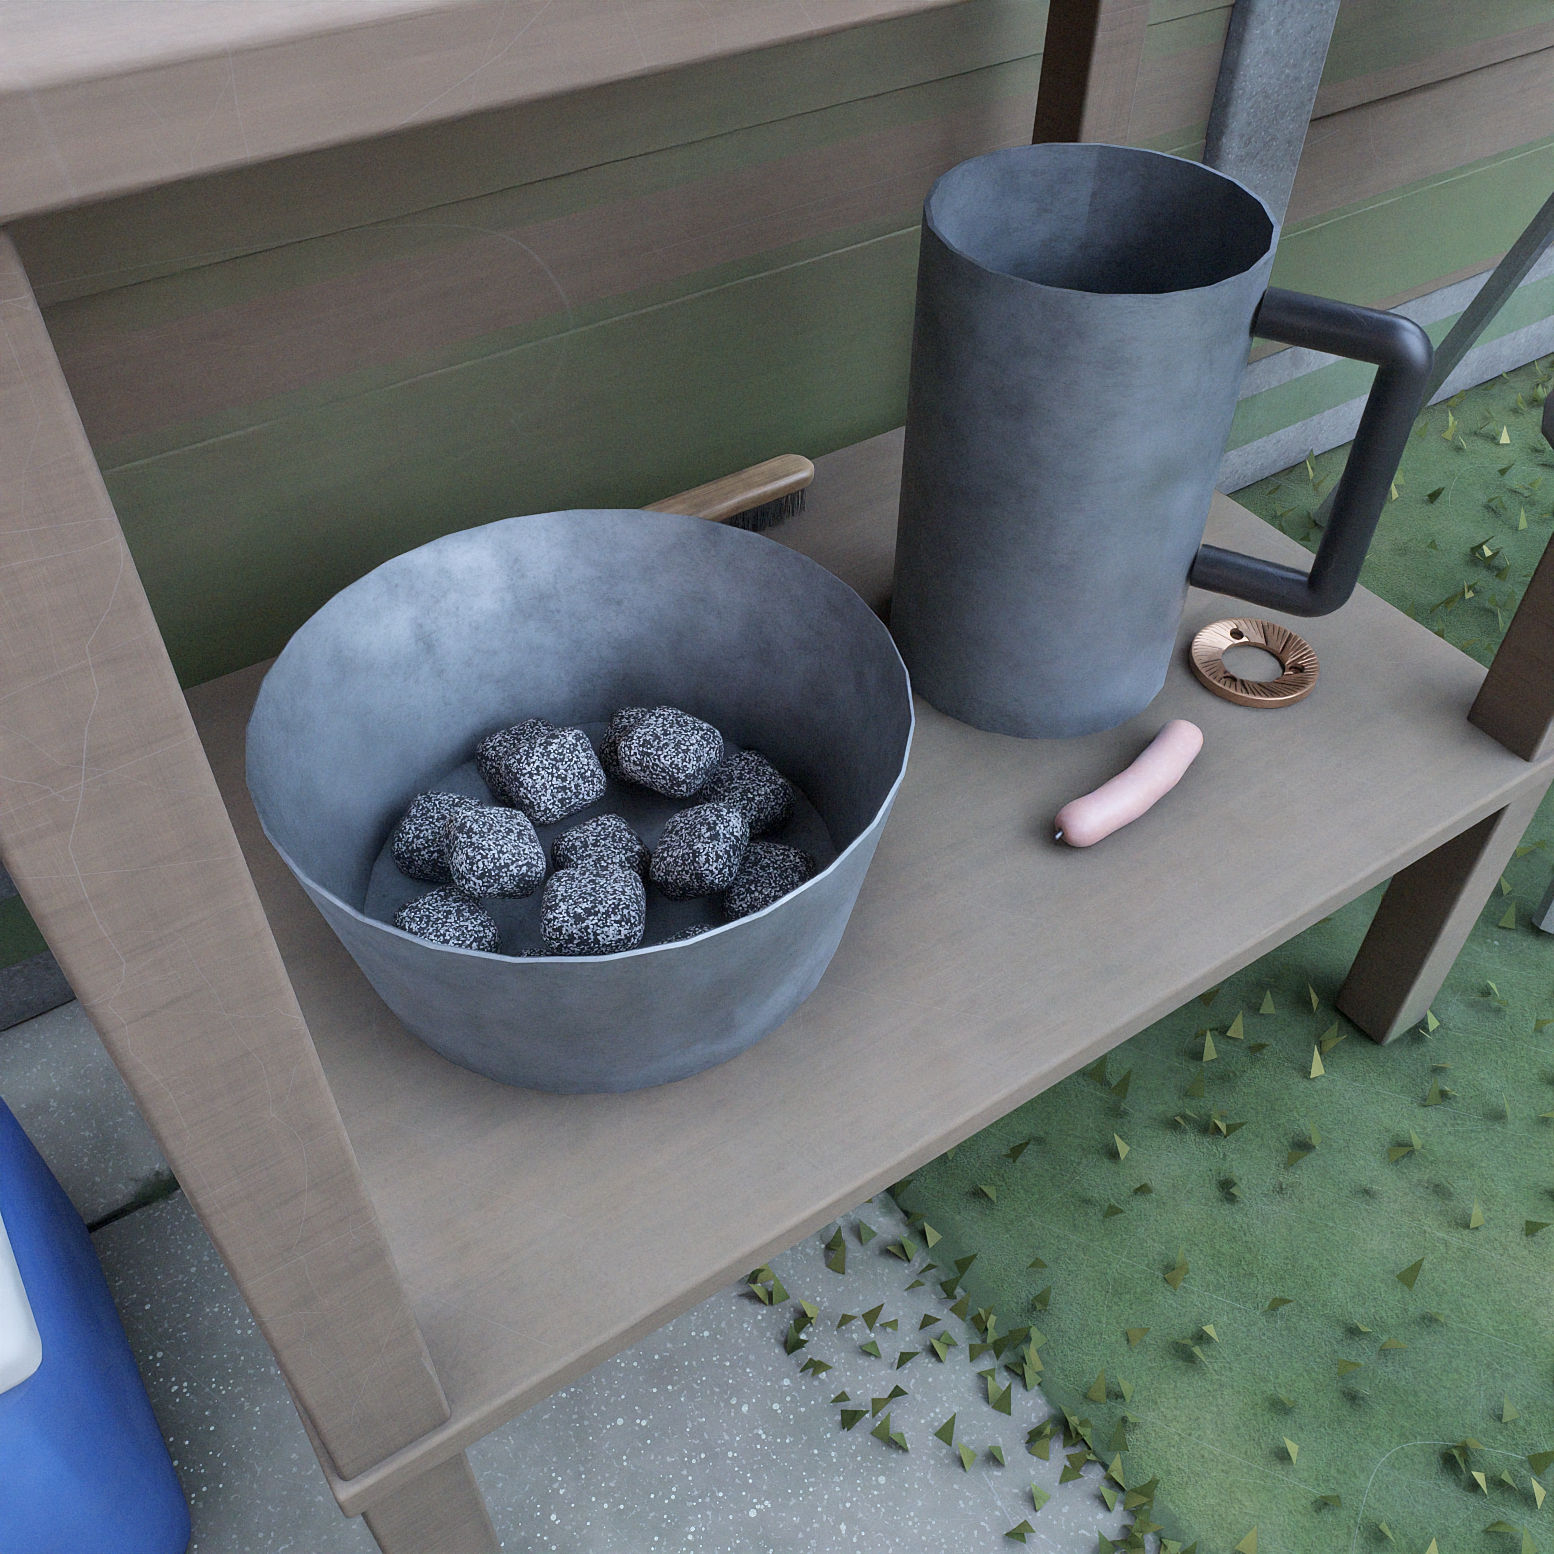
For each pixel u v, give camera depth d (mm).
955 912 752
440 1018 638
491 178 847
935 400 739
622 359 974
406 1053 689
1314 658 883
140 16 234
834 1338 882
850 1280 908
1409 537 1463
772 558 758
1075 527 739
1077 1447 839
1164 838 790
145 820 318
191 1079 375
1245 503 1502
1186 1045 1036
